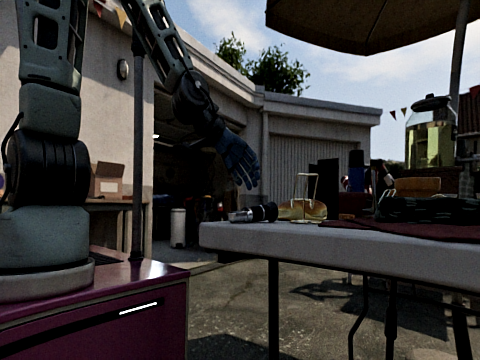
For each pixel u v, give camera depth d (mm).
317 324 2490
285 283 3745
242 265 4774
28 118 623
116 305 671
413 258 405
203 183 10004
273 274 685
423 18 2838
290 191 6506
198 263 4864
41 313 574
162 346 757
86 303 628
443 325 2722
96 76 3268
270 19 2635
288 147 6511
